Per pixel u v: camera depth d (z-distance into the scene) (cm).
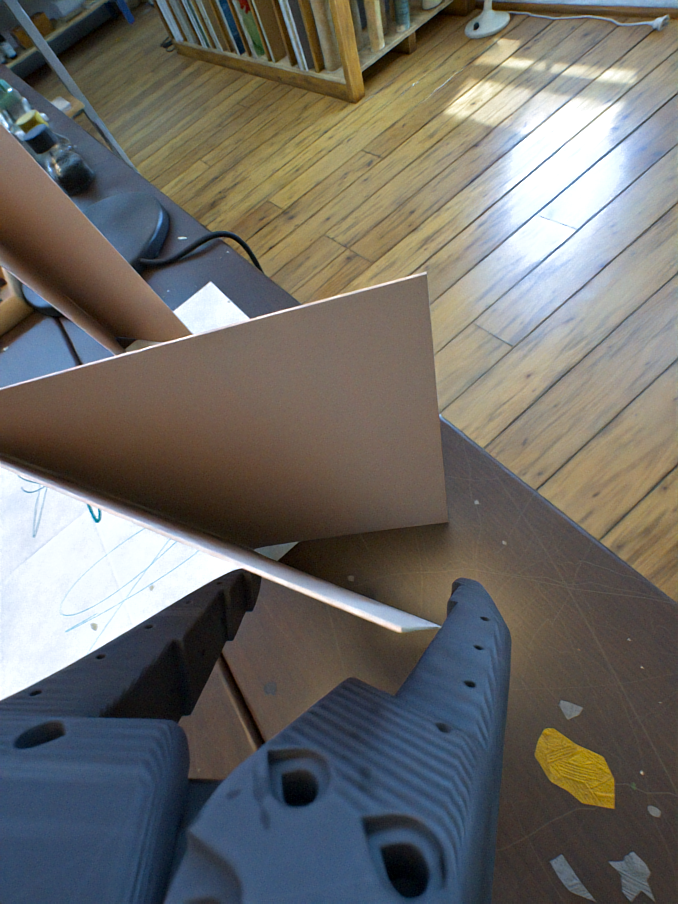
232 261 32.8
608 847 12.4
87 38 420.4
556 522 16.9
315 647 17.5
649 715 13.4
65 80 135.2
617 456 84.1
